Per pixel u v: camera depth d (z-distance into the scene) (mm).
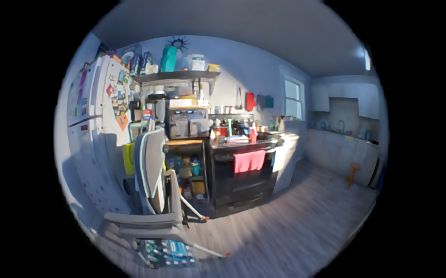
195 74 997
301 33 613
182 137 909
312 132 1920
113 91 462
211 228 800
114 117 531
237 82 1359
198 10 517
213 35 1064
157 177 282
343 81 990
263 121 1610
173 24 678
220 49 1181
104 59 224
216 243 610
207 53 1147
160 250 361
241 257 432
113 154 501
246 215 967
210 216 973
